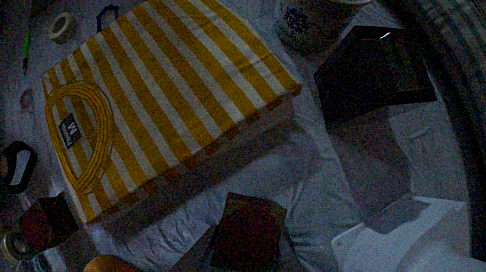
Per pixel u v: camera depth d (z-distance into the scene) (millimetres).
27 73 276
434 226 99
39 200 185
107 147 182
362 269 136
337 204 184
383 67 110
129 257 204
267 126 190
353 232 171
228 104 175
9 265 225
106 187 178
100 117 186
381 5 207
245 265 149
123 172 178
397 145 181
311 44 188
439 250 88
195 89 182
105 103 189
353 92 139
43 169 238
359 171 185
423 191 166
